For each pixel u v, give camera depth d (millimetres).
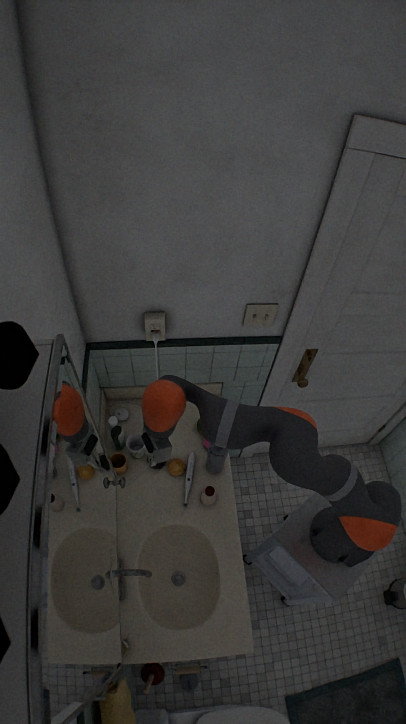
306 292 1279
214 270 1187
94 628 595
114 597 845
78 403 666
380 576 2107
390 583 2081
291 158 882
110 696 864
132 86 694
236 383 1744
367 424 2382
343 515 1092
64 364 579
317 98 747
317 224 1066
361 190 949
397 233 1120
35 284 819
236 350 1536
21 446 474
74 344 1216
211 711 1355
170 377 1135
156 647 1172
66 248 1043
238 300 1312
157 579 1438
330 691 1697
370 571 2125
